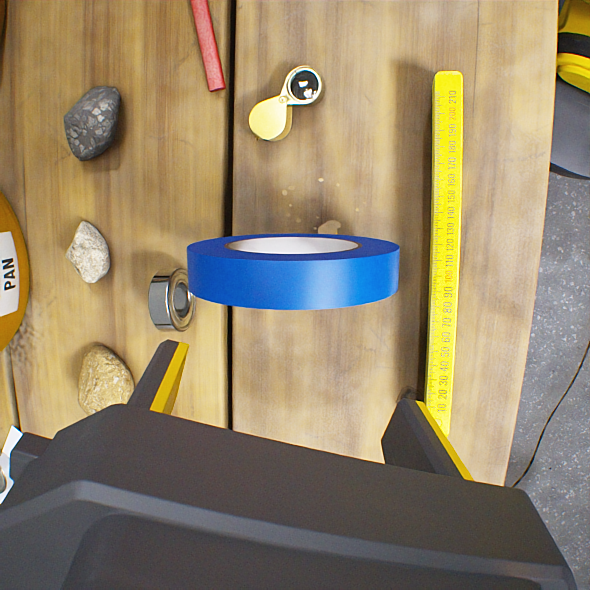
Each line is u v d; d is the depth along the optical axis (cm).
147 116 36.7
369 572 7.6
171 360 14.2
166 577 6.5
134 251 39.3
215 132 35.7
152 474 7.9
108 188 38.7
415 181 33.2
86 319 41.7
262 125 33.1
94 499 7.3
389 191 33.7
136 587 6.2
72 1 36.3
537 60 29.7
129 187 38.3
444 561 8.0
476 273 33.4
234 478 8.4
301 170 34.9
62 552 7.7
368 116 33.0
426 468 13.2
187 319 37.2
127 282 40.0
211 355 39.5
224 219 37.4
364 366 36.7
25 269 41.6
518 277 32.8
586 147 86.0
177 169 37.0
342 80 32.9
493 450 35.6
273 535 7.6
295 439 39.2
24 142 39.8
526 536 9.0
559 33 71.2
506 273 32.9
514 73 30.3
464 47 30.7
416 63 31.6
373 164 33.6
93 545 6.8
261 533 7.6
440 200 29.8
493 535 8.8
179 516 7.5
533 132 30.7
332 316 36.5
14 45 38.3
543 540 8.9
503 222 32.3
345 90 33.0
